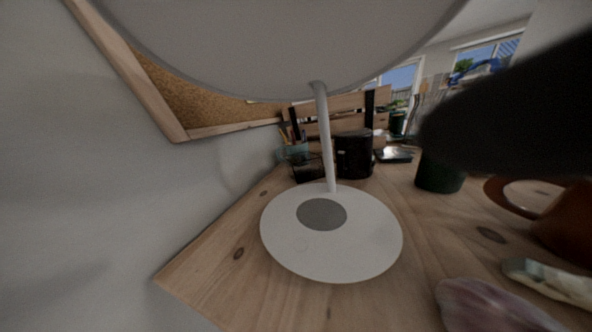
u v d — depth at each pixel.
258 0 0.063
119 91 0.156
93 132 0.138
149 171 0.176
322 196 0.235
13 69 0.106
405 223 0.171
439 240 0.145
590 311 0.085
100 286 0.137
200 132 0.225
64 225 0.121
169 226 0.192
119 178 0.152
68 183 0.124
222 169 0.281
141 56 0.168
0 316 0.097
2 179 0.100
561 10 1.541
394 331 0.093
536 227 0.127
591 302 0.080
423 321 0.095
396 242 0.138
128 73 0.152
